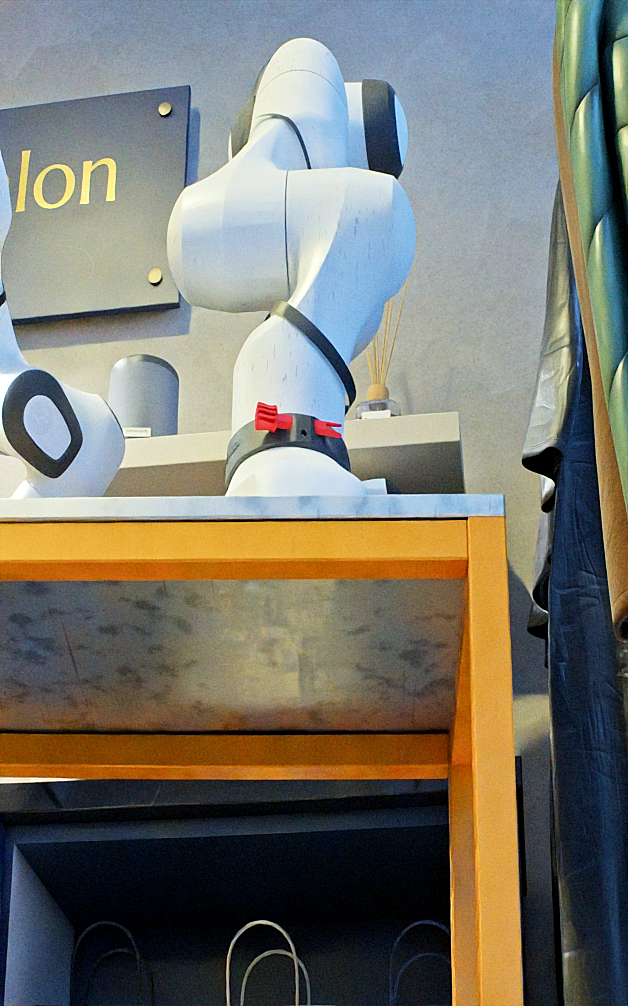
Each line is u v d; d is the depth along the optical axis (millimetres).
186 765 1605
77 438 2067
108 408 2105
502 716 1236
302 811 1877
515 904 1180
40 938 2001
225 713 1585
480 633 1263
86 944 2146
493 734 1231
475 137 2578
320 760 1602
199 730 1616
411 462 2184
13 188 2631
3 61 2790
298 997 1891
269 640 1468
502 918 1176
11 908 1894
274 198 1594
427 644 1471
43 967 2006
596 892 1575
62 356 2535
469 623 1284
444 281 2483
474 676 1249
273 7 2743
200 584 1392
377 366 2313
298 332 1534
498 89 2608
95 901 2067
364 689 1541
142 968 2122
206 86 2698
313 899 2047
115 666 1512
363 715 1585
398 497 1310
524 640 2243
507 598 1274
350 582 1386
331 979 2081
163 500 1316
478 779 1218
